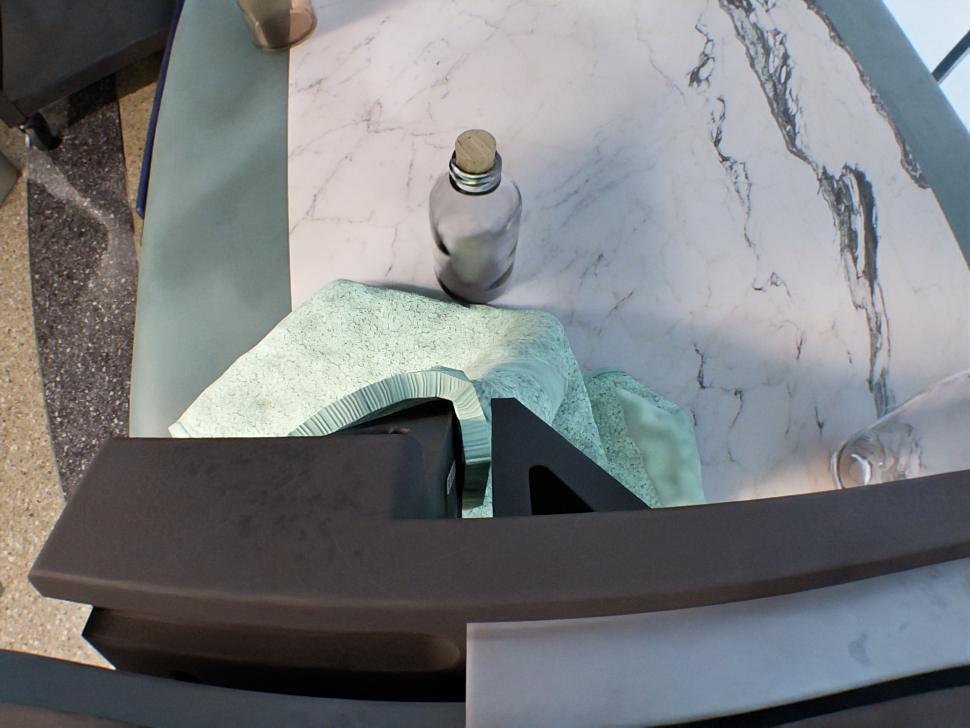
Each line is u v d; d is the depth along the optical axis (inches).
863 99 13.82
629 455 9.92
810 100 13.63
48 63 42.88
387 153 12.61
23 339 41.97
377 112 13.01
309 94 13.22
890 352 11.28
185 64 13.83
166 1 45.11
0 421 39.59
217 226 12.05
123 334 42.21
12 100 41.44
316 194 12.25
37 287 43.57
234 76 13.58
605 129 12.94
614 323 11.36
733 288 11.67
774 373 11.08
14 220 45.95
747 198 12.43
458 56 13.66
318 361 10.25
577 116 13.05
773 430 10.70
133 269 44.08
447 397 3.19
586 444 9.67
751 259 11.91
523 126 12.91
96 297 43.25
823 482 10.37
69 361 41.41
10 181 46.60
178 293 11.52
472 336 10.37
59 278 43.85
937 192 12.89
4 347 41.71
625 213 12.19
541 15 14.27
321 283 11.56
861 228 12.31
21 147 48.98
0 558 36.00
